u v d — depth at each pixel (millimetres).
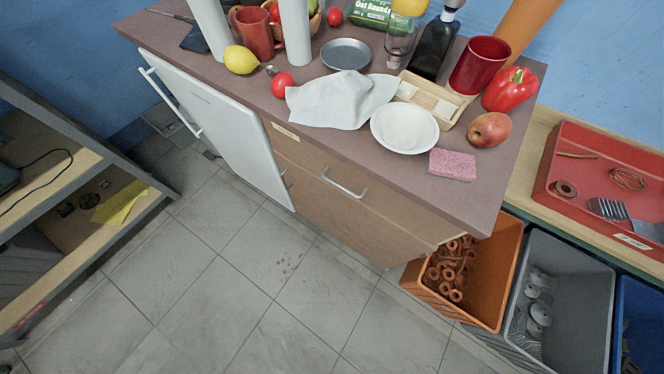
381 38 623
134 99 1400
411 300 1117
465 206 393
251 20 540
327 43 571
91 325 1054
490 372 992
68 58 1088
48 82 1074
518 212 592
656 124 552
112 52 1207
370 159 436
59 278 1028
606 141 599
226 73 547
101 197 1214
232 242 1238
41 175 869
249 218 1304
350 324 1067
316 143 469
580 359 814
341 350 1020
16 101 653
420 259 997
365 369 991
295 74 549
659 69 486
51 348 1014
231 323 1063
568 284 1011
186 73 633
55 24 1006
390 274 1172
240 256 1204
